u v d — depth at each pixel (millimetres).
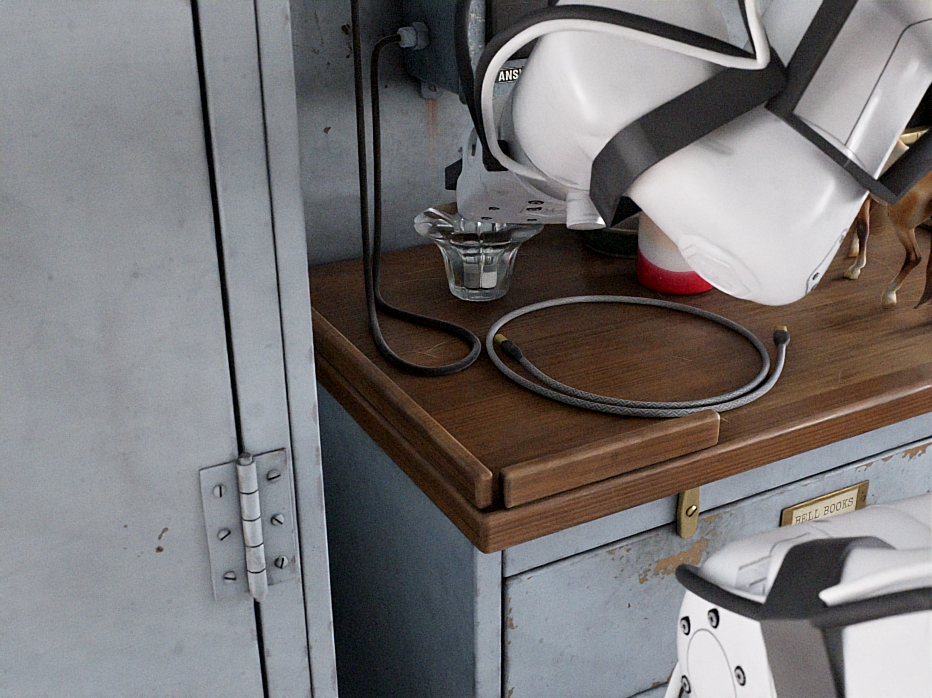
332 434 908
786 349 888
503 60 489
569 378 847
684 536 788
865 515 444
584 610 779
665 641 831
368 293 955
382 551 862
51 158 435
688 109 451
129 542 510
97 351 471
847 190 465
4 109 421
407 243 1100
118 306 468
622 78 453
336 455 910
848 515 446
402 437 774
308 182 1030
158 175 456
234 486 522
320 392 913
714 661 422
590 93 454
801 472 833
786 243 457
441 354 885
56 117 430
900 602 319
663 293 990
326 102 1010
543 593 755
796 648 352
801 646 351
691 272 974
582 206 560
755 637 396
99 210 450
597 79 453
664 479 742
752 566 408
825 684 347
